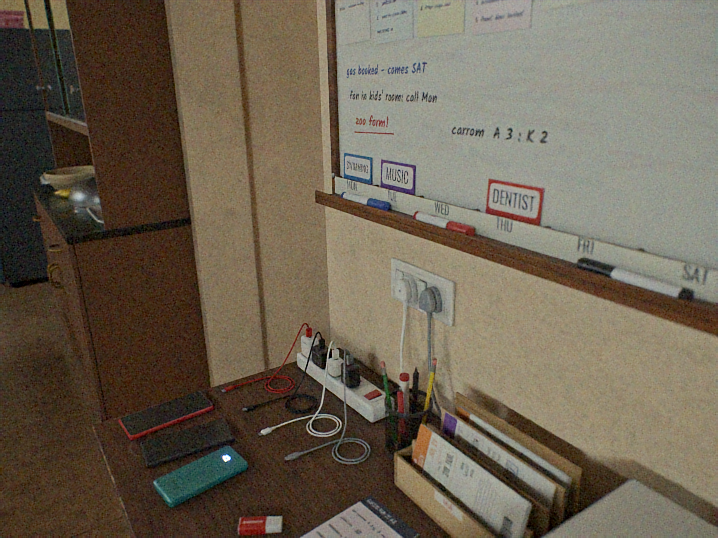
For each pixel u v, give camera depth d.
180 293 2.251
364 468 0.937
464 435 0.860
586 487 0.813
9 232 3.864
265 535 0.804
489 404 0.953
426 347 1.071
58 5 2.800
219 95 2.084
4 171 3.756
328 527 0.814
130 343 2.191
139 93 1.978
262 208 2.354
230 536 0.804
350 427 1.047
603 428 0.768
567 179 0.724
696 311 0.557
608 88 0.654
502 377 0.914
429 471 0.845
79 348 2.468
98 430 1.054
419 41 0.904
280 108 2.283
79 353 2.524
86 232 2.008
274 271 2.463
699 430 0.656
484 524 0.755
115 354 2.170
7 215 3.831
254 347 2.449
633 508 0.619
